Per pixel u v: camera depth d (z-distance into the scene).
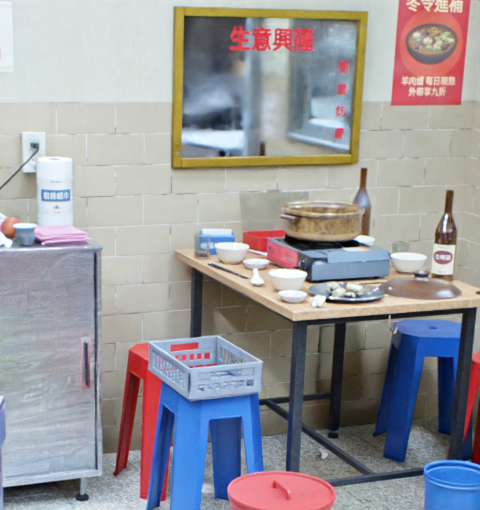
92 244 3.718
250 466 3.705
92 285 3.761
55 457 3.902
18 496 4.035
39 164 3.832
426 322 4.515
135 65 4.021
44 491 4.083
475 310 3.726
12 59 3.868
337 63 4.273
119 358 4.340
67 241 3.707
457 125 4.546
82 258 3.721
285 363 4.600
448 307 3.620
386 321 4.708
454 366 4.345
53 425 3.863
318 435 4.140
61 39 3.905
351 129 4.375
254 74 4.172
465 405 3.828
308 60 4.229
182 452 3.648
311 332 4.599
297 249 3.858
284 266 3.933
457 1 4.380
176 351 3.821
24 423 3.824
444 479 3.779
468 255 4.680
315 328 4.600
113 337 4.305
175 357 3.983
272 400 4.509
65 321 3.766
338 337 4.521
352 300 3.525
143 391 3.980
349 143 4.390
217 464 4.004
